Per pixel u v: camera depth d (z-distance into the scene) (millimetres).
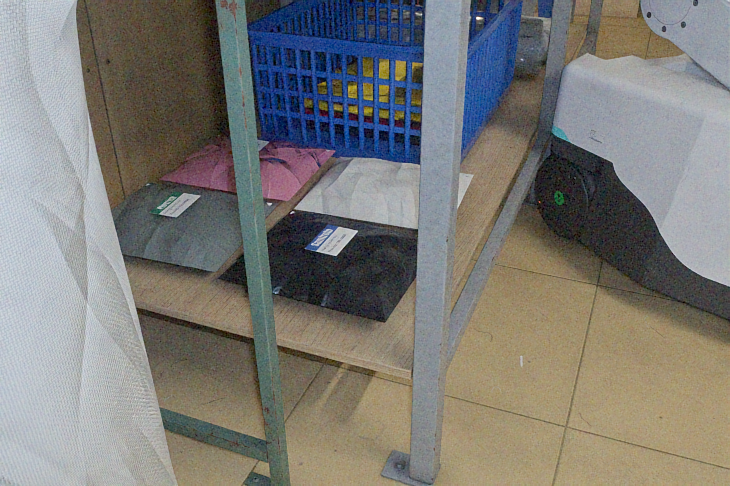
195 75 1452
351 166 1275
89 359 594
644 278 1276
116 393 648
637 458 1019
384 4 1787
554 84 1508
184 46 1399
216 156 1309
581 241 1407
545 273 1423
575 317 1301
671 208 1214
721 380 1154
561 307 1327
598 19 2220
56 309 541
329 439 1056
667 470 999
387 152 1373
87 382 597
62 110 521
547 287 1382
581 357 1207
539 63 1927
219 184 1265
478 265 1114
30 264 504
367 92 1544
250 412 1104
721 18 1214
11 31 442
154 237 1087
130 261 1104
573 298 1351
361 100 1331
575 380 1159
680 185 1197
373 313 947
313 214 1153
